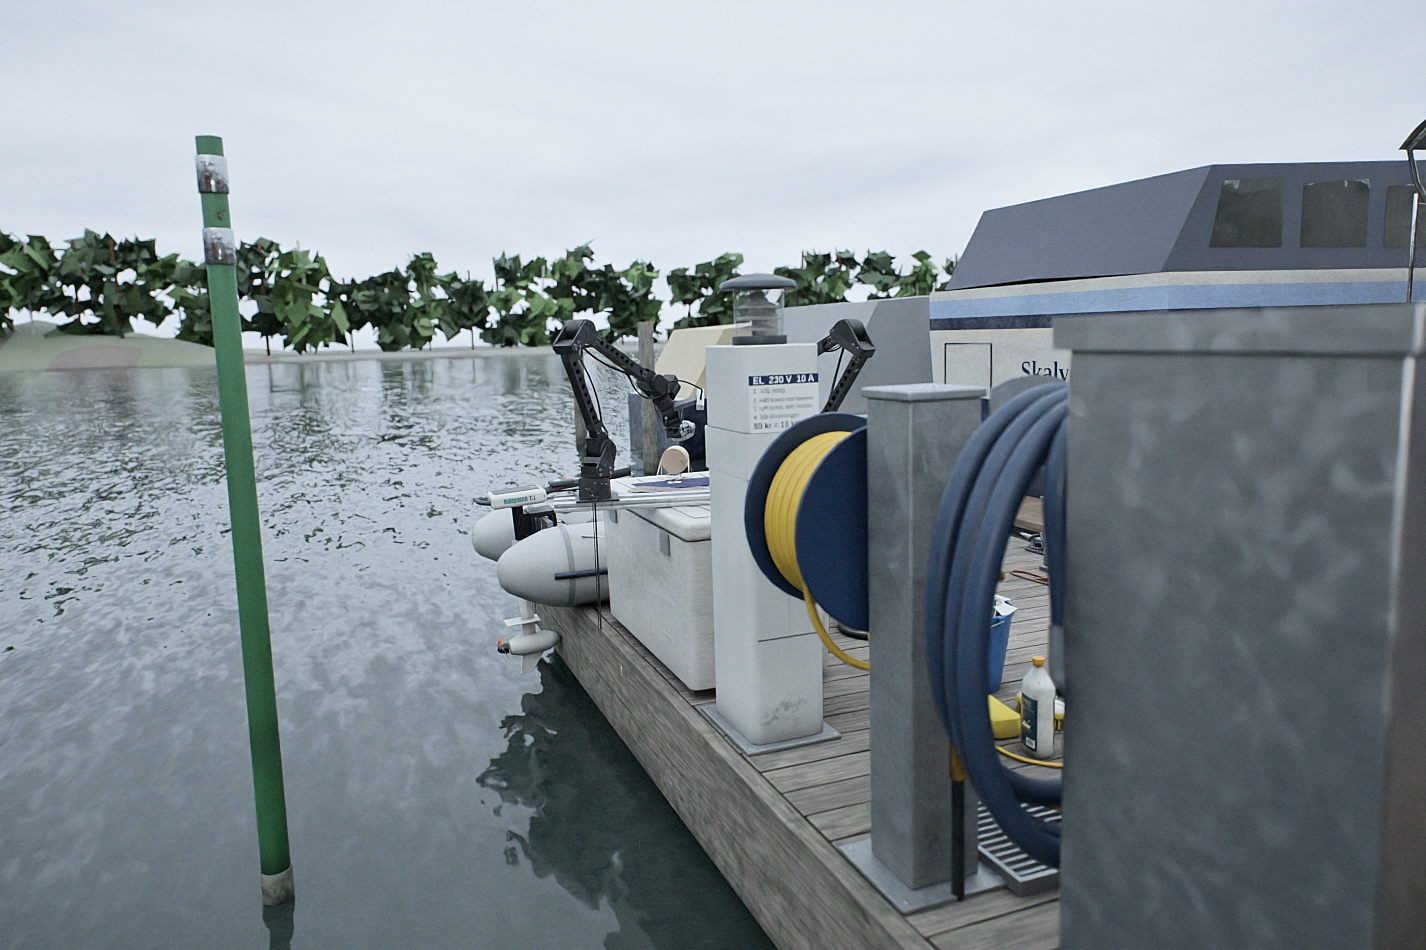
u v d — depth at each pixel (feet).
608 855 9.801
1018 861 6.580
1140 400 4.038
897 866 6.524
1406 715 3.212
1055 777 7.980
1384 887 3.272
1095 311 19.033
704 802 9.160
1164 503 3.964
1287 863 3.572
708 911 8.808
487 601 19.373
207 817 10.873
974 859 6.537
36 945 8.658
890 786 6.526
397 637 17.209
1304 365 3.354
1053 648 4.704
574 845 10.014
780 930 7.672
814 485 6.482
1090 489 4.345
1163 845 4.116
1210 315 3.631
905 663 6.225
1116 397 4.160
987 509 4.747
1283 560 3.486
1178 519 3.904
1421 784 3.281
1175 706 3.995
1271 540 3.524
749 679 8.628
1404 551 3.116
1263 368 3.500
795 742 8.699
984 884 6.434
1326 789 3.405
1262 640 3.592
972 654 4.709
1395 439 3.090
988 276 22.499
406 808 10.920
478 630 17.469
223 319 8.395
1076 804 4.595
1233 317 3.541
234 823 10.715
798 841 7.187
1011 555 15.610
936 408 6.017
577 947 8.353
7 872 9.883
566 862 9.697
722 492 8.874
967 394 6.057
